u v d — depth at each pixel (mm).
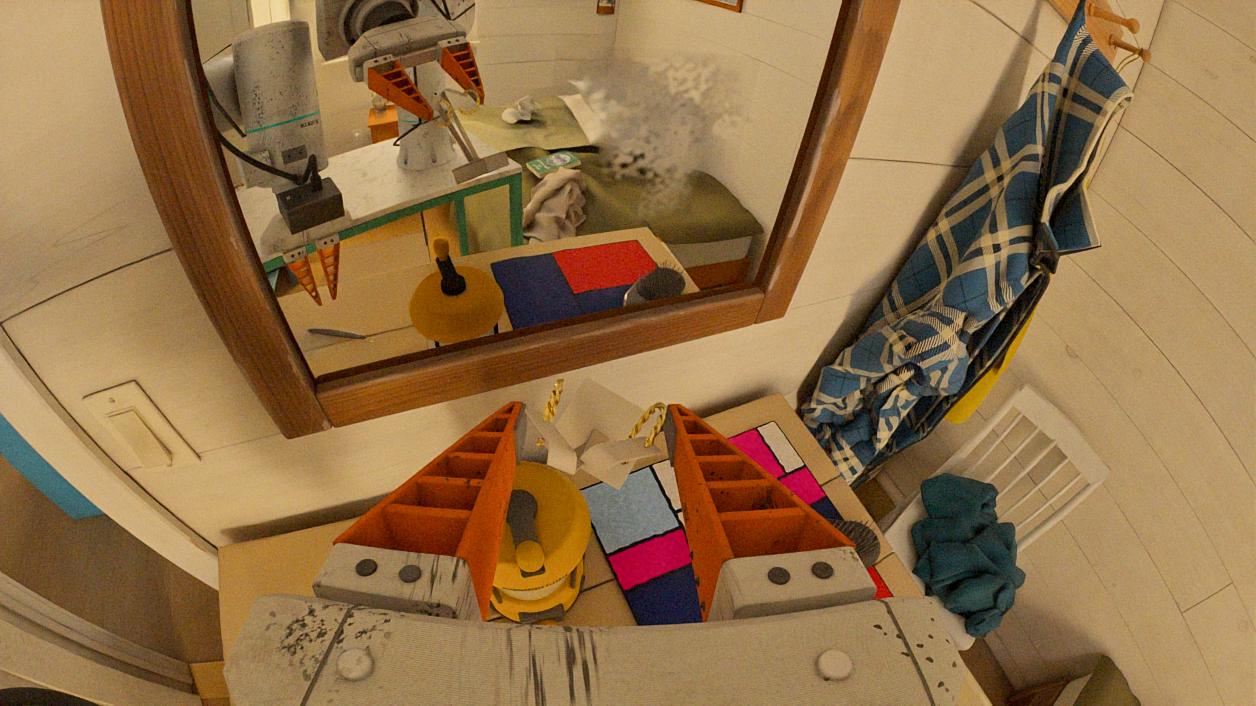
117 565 991
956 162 475
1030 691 975
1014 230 403
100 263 174
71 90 104
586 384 221
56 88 96
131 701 514
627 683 55
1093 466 837
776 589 78
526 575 268
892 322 590
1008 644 1152
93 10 87
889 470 1697
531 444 517
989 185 431
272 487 385
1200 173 470
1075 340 923
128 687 534
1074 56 296
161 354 238
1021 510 1139
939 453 1454
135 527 301
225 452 327
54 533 923
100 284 181
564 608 386
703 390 591
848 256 514
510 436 136
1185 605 529
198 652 924
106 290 186
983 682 1133
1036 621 1052
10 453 680
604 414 218
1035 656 1031
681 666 58
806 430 595
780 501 111
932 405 635
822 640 61
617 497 497
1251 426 409
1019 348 1105
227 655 298
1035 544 1083
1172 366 642
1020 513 1142
